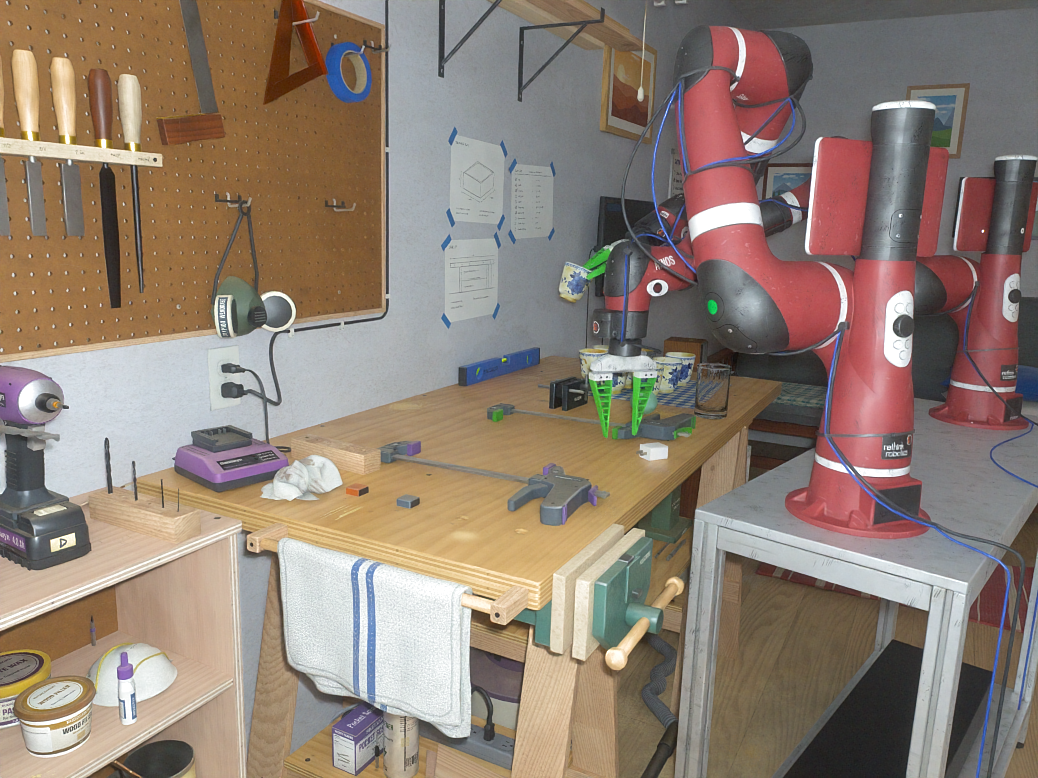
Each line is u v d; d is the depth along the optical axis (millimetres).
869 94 4476
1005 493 1379
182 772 1203
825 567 1135
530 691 1281
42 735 1000
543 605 1013
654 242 2046
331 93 1615
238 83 1409
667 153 3540
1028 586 3049
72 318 1192
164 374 1374
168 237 1325
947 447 1668
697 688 1296
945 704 1053
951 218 4386
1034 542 3510
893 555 1097
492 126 2219
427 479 1381
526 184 2429
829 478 1212
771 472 1458
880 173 1134
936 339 4226
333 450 1425
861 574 1103
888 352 1159
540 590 1001
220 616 1196
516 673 1783
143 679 1137
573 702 1253
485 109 2177
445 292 2110
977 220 1820
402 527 1163
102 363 1270
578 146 2724
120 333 1265
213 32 1350
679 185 3714
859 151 1142
